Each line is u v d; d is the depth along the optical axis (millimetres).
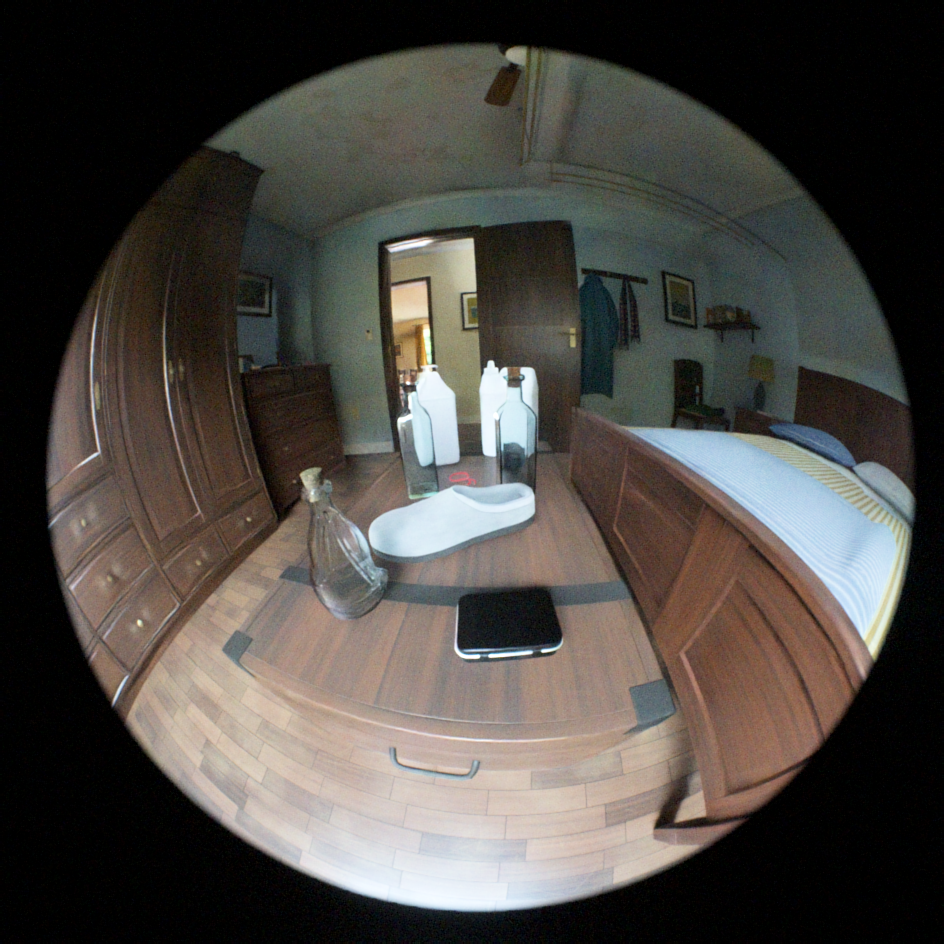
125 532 283
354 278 1863
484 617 231
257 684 423
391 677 190
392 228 1642
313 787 198
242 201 397
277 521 1333
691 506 365
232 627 585
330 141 438
